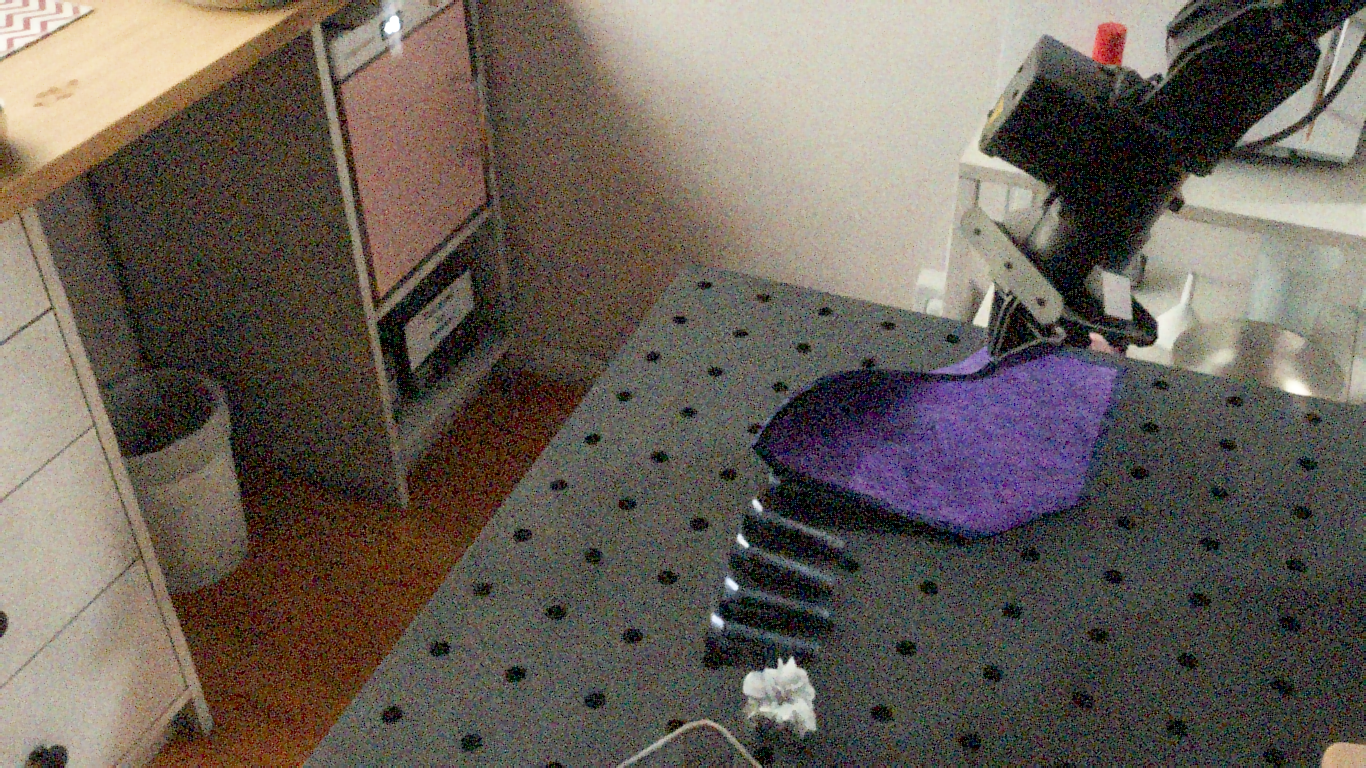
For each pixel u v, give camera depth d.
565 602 0.856
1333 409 0.992
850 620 0.841
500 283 2.336
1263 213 1.343
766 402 1.008
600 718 0.786
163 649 1.742
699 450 0.967
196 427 2.104
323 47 1.749
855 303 1.105
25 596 1.506
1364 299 1.742
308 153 1.842
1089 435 0.967
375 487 2.202
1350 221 1.329
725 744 0.770
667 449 0.968
